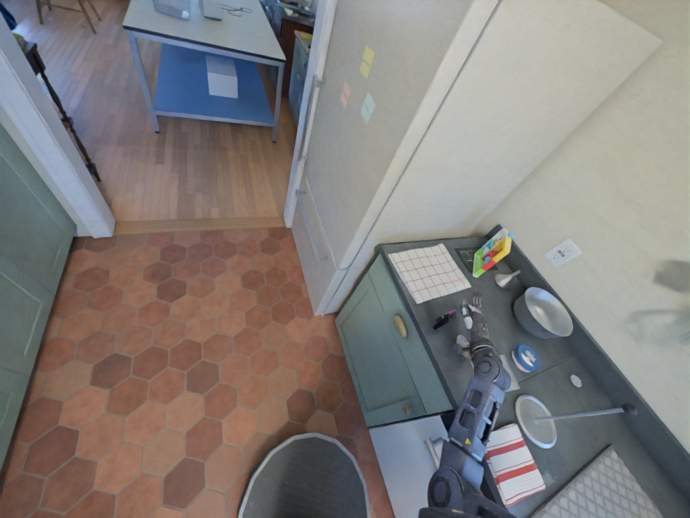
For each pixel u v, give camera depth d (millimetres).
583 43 659
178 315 1522
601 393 928
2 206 1059
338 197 1176
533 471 691
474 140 822
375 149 868
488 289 1084
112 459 1109
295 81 2925
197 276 1696
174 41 1931
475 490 494
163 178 2101
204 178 2230
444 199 1042
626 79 835
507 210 1218
